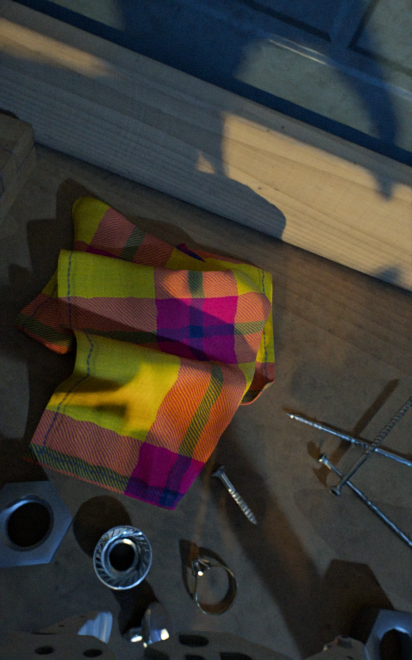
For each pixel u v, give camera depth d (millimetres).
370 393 263
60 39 226
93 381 201
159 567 205
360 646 130
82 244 244
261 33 220
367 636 197
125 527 199
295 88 237
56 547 185
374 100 231
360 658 120
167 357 213
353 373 266
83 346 195
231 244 285
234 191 270
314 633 207
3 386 223
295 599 211
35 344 234
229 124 233
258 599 208
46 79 243
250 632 202
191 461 218
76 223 251
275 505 227
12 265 249
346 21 205
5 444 212
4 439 213
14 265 249
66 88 244
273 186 258
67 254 232
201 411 223
